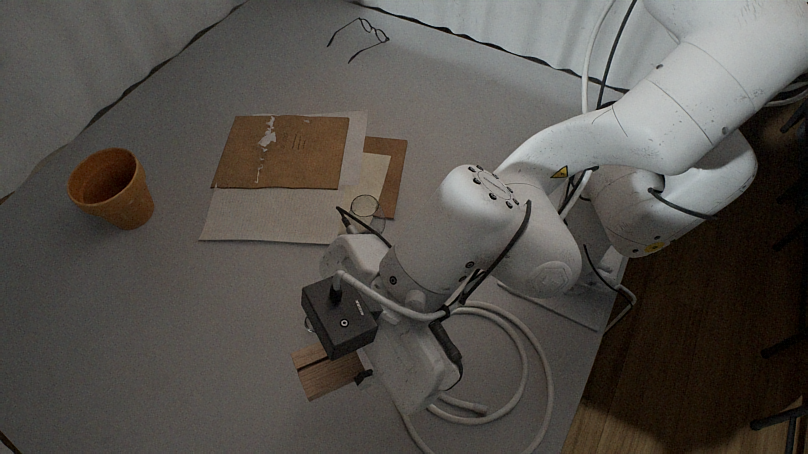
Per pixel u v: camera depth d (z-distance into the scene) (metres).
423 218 0.402
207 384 0.735
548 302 0.801
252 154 1.004
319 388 0.491
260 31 1.270
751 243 1.812
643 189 0.546
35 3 0.858
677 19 0.348
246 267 0.855
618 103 0.377
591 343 0.767
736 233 1.840
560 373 0.740
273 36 1.255
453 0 1.180
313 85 1.136
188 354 0.762
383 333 0.458
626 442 1.410
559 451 0.674
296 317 0.800
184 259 0.865
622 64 1.070
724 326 1.617
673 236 0.538
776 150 2.102
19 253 0.874
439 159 0.997
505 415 0.705
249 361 0.756
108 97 1.100
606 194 0.576
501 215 0.371
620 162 0.429
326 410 0.713
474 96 1.107
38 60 0.903
